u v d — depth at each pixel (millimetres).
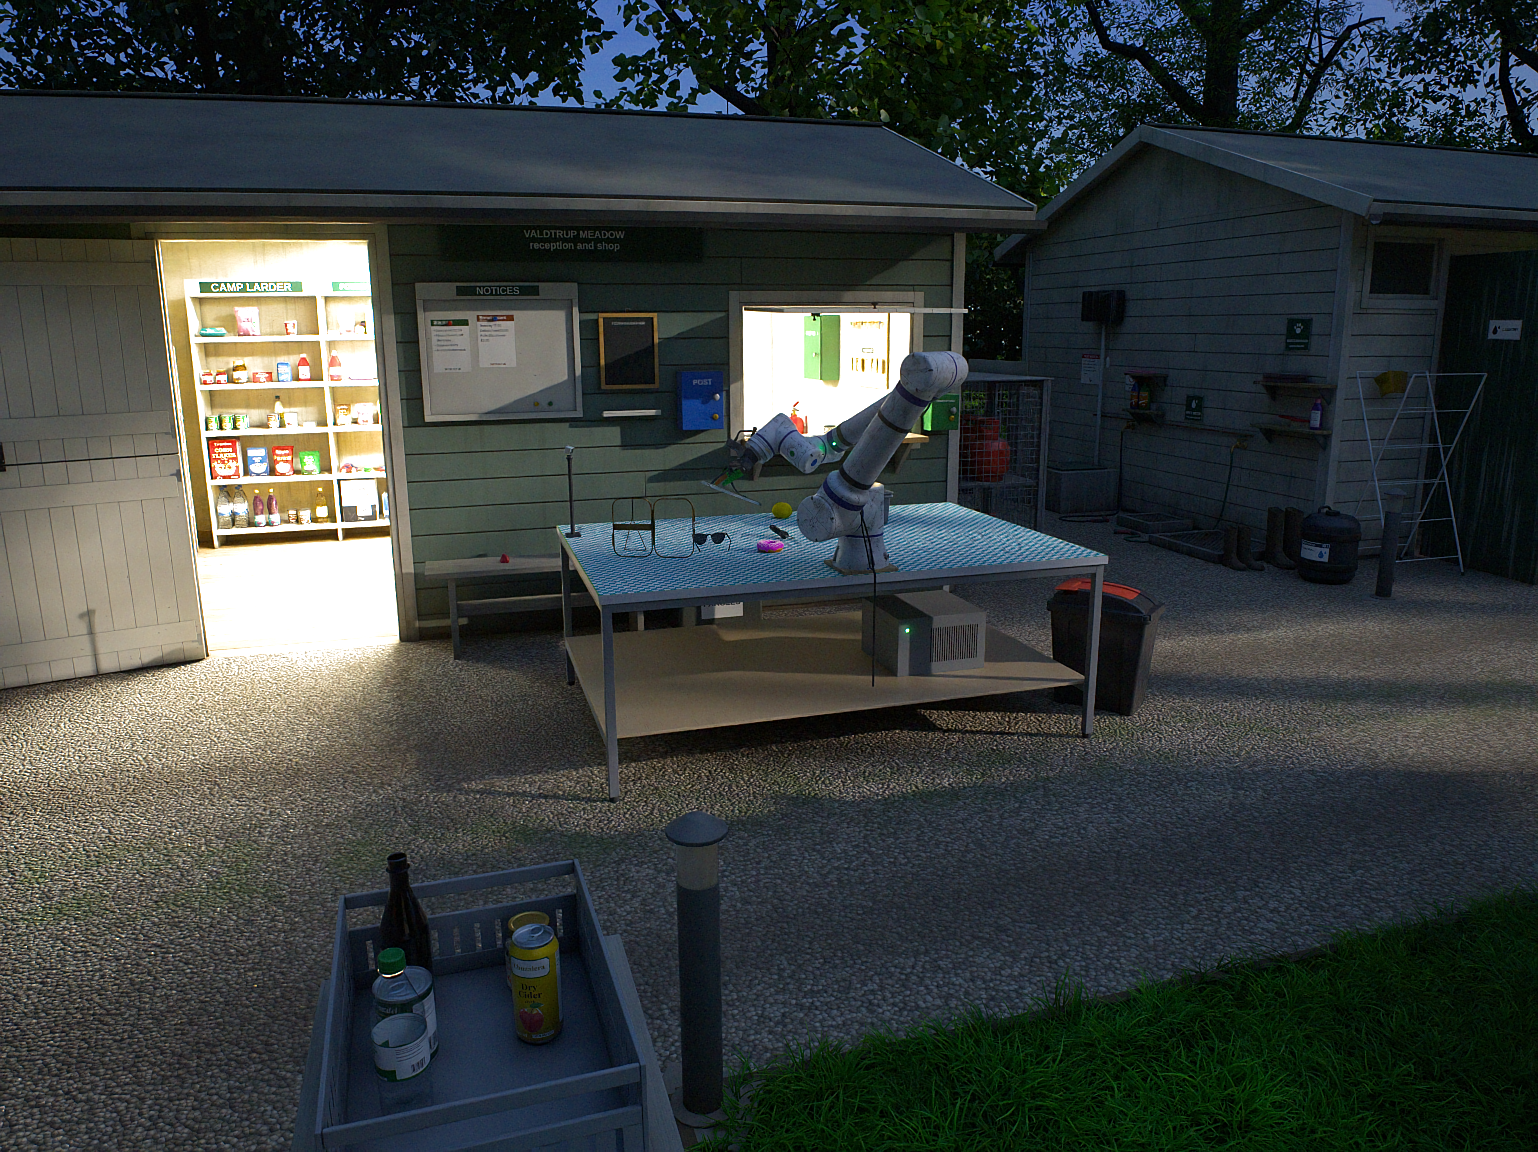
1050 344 9906
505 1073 1319
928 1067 2214
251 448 7743
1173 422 8279
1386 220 6039
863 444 3301
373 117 5876
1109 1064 2189
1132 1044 2252
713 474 5621
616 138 5925
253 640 5386
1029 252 10127
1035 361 10215
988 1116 2048
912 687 3935
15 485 4500
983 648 4136
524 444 5305
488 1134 1216
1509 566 6426
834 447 3573
